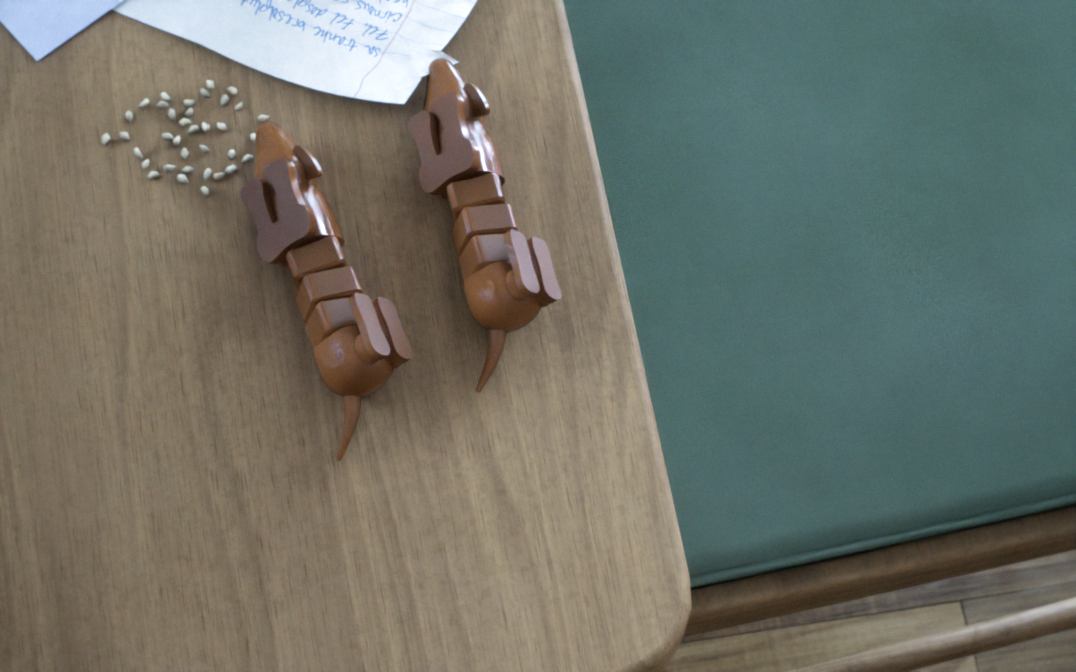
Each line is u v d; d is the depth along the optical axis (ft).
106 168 2.740
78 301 2.673
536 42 2.862
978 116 3.888
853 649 5.062
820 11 3.927
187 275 2.699
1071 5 4.013
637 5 3.896
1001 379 3.716
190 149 2.760
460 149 2.708
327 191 2.757
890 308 3.734
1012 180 3.849
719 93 3.845
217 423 2.634
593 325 2.726
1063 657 5.102
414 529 2.610
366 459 2.636
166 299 2.685
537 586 2.600
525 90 2.835
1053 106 3.922
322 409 2.653
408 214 2.756
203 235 2.720
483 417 2.669
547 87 2.840
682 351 3.671
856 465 3.642
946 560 3.691
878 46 3.915
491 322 2.663
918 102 3.882
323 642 2.551
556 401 2.686
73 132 2.754
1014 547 3.717
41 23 2.800
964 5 3.972
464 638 2.569
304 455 2.630
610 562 2.619
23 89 2.769
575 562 2.615
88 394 2.632
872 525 3.619
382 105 2.808
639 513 2.644
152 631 2.536
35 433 2.608
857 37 3.916
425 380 2.679
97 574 2.554
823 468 3.634
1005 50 3.950
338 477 2.625
